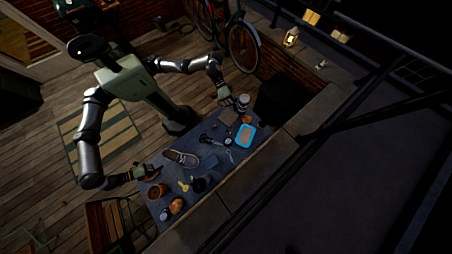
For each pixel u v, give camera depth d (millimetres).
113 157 1772
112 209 1153
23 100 1946
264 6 3035
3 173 1721
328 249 1379
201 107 2048
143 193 831
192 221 853
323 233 1430
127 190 1621
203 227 839
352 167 1681
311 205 1531
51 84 2272
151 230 1464
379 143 1792
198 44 2587
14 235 1467
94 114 691
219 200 895
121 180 596
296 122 1103
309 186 1606
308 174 1658
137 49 2562
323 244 1395
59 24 1928
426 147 1761
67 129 1938
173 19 2880
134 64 776
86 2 1594
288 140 1046
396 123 1897
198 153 921
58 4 1499
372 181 1616
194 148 935
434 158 1706
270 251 1380
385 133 1844
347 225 1453
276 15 1437
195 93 2149
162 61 808
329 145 1792
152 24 2692
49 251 1410
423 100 366
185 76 2288
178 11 2827
